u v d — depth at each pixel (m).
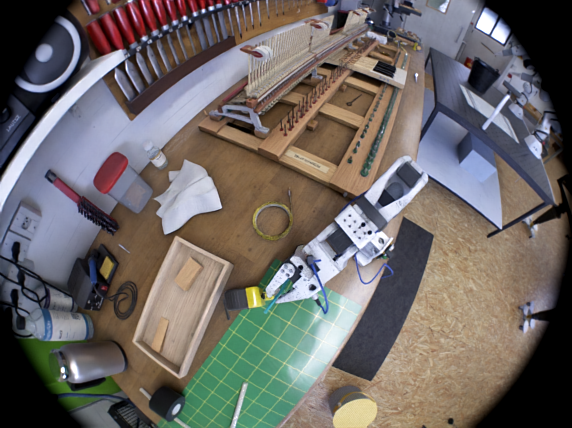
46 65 0.083
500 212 1.071
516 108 0.820
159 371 0.317
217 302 0.394
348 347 1.032
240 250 0.442
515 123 0.795
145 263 0.437
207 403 0.285
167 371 0.319
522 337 0.674
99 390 0.374
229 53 0.612
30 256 0.244
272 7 0.572
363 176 0.474
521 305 0.826
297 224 0.460
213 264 0.427
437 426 0.568
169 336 0.356
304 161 0.509
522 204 1.284
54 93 0.129
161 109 0.523
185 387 0.302
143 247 0.455
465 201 1.176
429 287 1.132
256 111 0.465
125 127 0.440
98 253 0.425
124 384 0.284
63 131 0.263
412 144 0.549
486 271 1.083
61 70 0.106
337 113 0.588
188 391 0.297
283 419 0.268
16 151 0.101
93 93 0.292
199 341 0.350
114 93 0.337
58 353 0.152
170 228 0.450
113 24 0.196
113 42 0.230
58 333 0.218
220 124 0.585
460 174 1.259
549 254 0.920
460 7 1.036
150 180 0.547
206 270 0.422
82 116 0.291
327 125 0.590
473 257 1.162
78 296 0.311
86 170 0.377
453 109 0.777
